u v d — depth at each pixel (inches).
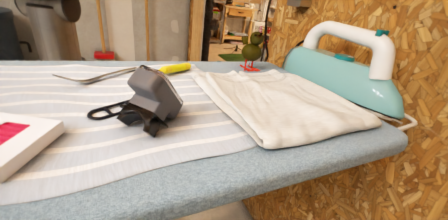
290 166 8.71
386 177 20.30
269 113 11.77
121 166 7.48
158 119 8.97
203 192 7.10
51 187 6.41
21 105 9.99
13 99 10.33
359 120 11.60
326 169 9.51
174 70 16.08
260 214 41.42
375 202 21.42
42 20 25.41
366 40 16.16
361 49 21.43
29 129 7.76
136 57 71.92
